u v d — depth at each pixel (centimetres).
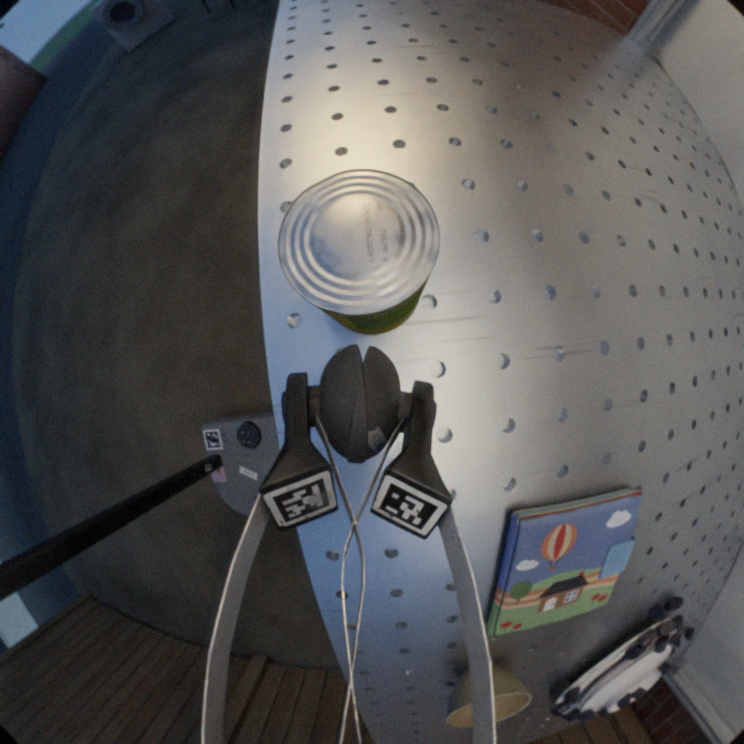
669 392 21.6
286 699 74.8
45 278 104.4
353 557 24.1
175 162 95.9
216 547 100.1
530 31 20.1
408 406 9.7
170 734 35.6
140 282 98.3
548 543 20.6
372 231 13.1
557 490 22.8
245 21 90.8
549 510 21.7
